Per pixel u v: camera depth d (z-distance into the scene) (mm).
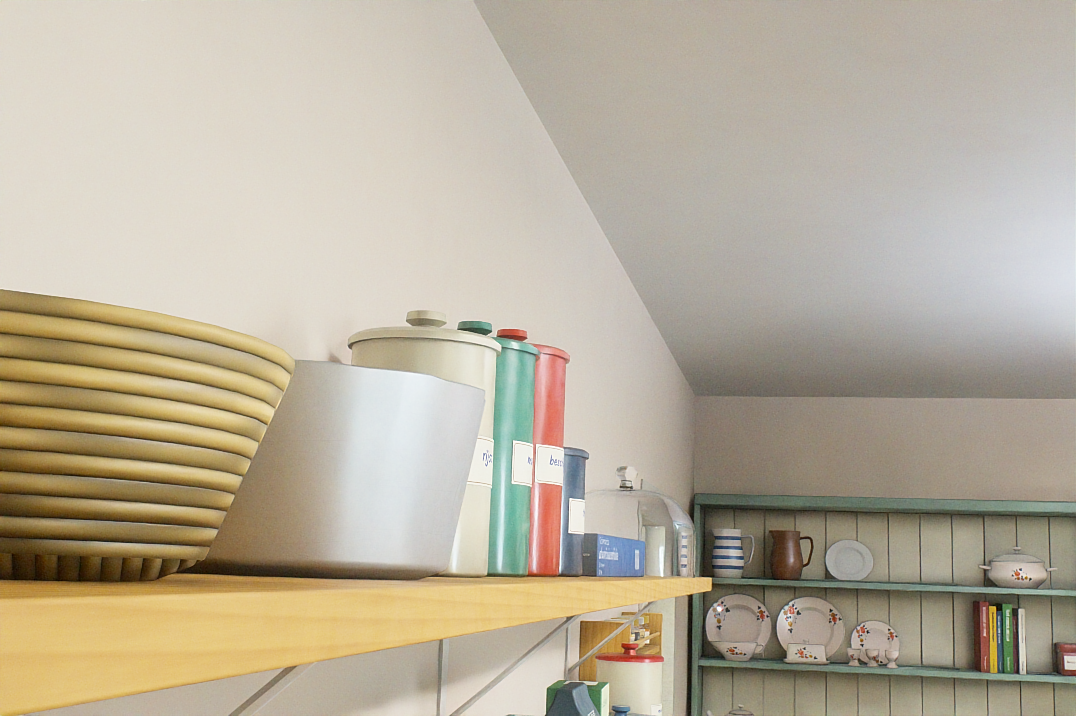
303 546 598
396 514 621
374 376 609
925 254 2650
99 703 710
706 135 1976
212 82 848
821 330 3511
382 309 1198
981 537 4602
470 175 1520
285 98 969
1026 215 2342
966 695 4519
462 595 555
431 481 638
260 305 925
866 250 2635
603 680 2085
